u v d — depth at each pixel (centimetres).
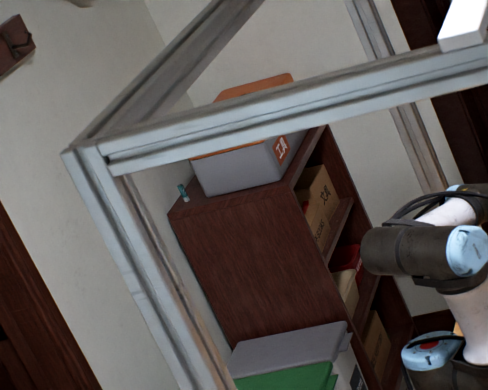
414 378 204.0
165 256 139.9
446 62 121.0
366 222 390.0
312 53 374.5
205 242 348.2
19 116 296.9
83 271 303.6
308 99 125.6
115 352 306.5
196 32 166.8
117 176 133.9
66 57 325.3
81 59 332.3
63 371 284.6
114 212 136.7
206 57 165.1
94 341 299.2
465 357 195.2
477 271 185.1
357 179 388.8
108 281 313.0
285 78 366.8
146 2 378.1
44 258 289.7
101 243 315.1
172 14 378.0
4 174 284.4
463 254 183.1
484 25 122.3
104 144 132.4
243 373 338.2
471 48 119.9
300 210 338.7
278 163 341.6
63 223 301.4
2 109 291.1
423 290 400.4
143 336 321.1
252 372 337.3
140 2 375.3
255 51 377.8
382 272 193.9
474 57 120.2
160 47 379.3
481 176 379.0
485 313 189.5
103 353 301.3
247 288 351.7
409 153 253.9
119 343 309.4
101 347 301.3
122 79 350.6
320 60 374.9
